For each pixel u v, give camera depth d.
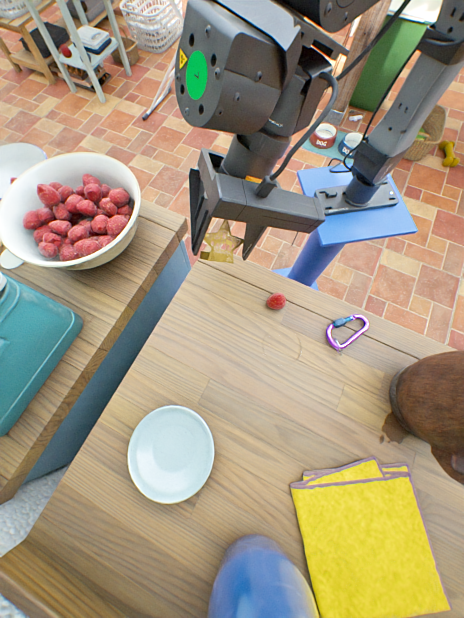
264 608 0.205
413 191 1.598
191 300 0.415
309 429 0.347
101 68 2.003
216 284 0.423
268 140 0.233
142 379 0.374
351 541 0.298
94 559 0.304
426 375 0.290
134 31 2.139
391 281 1.393
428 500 0.318
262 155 0.244
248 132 0.214
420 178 1.632
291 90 0.204
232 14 0.169
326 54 0.192
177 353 0.386
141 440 0.335
